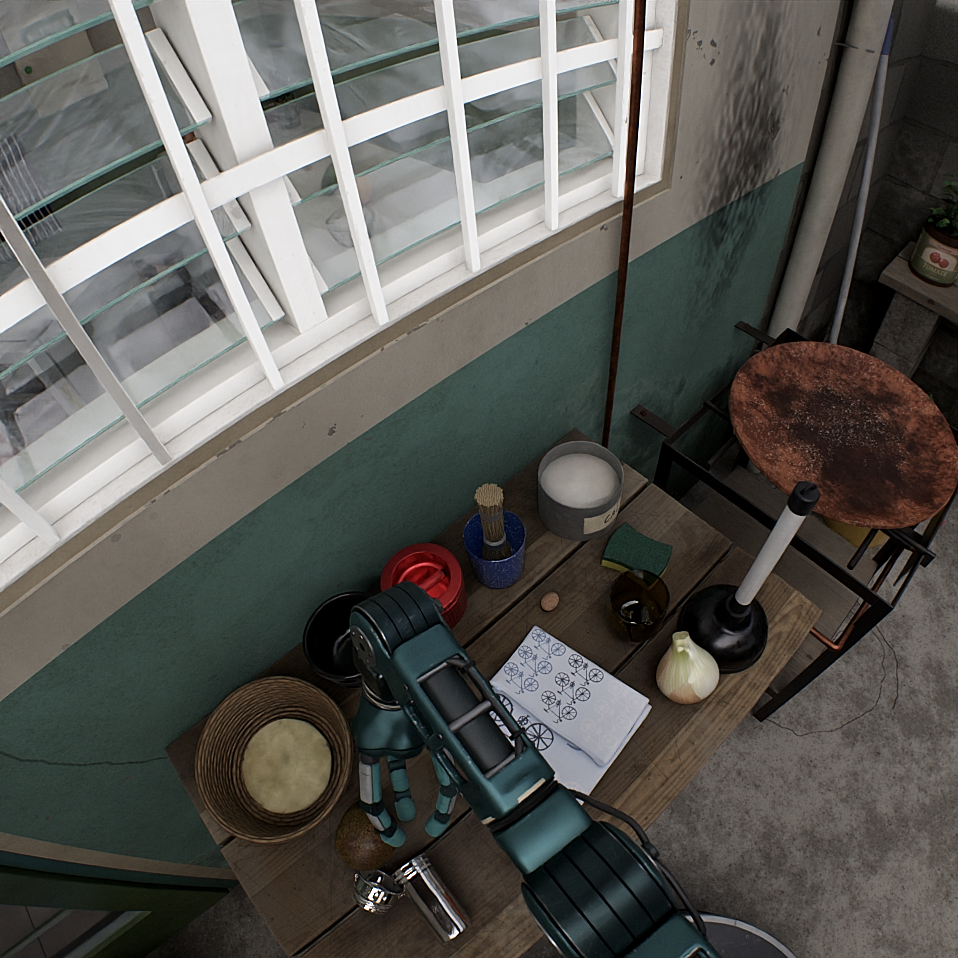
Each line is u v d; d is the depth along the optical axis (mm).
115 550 507
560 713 706
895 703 1365
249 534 627
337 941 567
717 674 672
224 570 630
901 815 1192
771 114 859
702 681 659
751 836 1225
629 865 344
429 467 793
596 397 1013
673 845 1237
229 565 631
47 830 637
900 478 931
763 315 1415
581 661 740
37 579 462
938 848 1125
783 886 1143
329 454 646
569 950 320
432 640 459
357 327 607
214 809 613
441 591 829
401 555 788
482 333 706
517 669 740
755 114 826
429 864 591
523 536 804
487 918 578
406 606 466
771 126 883
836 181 1065
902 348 1573
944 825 1155
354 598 760
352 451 669
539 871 365
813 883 1136
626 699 705
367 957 556
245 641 728
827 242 1472
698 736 683
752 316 1344
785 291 1329
